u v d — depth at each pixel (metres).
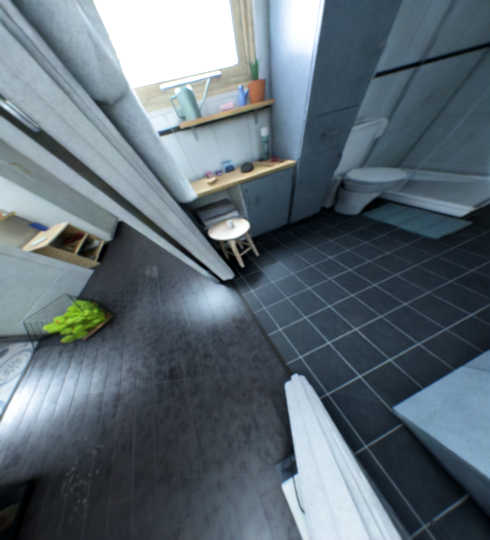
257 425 0.588
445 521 0.401
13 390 0.866
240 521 0.456
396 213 1.305
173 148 0.789
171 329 0.946
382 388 0.593
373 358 0.662
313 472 0.255
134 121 0.365
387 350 0.672
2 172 1.231
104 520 0.503
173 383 0.740
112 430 0.660
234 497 0.486
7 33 0.179
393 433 0.514
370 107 1.021
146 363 0.831
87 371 0.863
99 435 0.657
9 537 0.502
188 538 0.453
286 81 0.650
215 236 0.856
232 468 0.527
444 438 0.356
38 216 1.507
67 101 0.233
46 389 0.836
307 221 1.481
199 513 0.478
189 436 0.602
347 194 1.255
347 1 0.448
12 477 0.617
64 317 1.098
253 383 0.681
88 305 1.098
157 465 0.565
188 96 0.605
